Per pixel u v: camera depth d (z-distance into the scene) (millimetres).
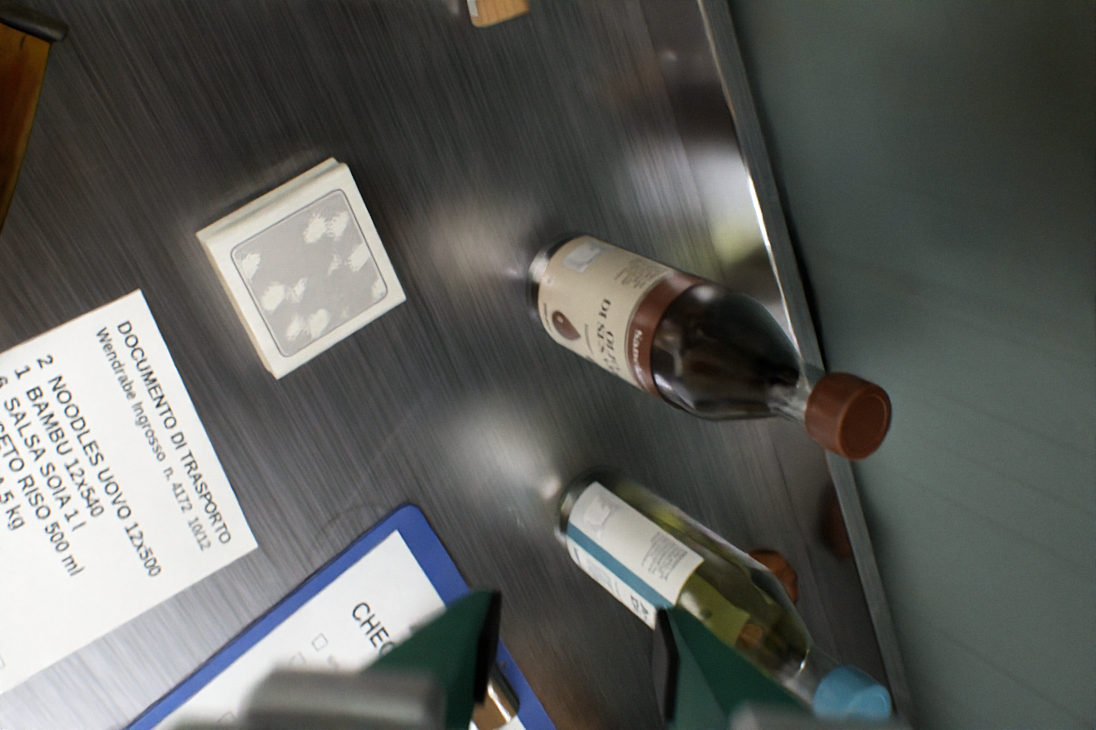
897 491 760
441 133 603
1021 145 510
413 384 635
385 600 659
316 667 123
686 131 673
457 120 606
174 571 589
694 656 171
